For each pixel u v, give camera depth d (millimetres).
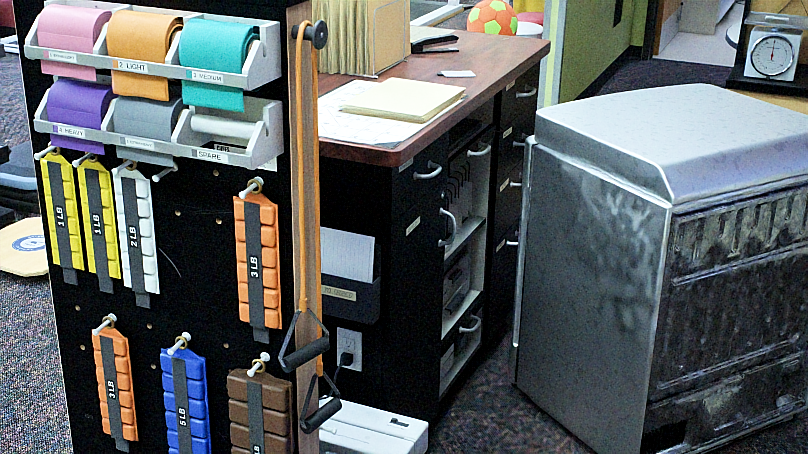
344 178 2437
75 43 1829
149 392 2225
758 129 2860
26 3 1968
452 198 3059
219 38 1713
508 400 3315
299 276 1964
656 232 2601
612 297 2804
